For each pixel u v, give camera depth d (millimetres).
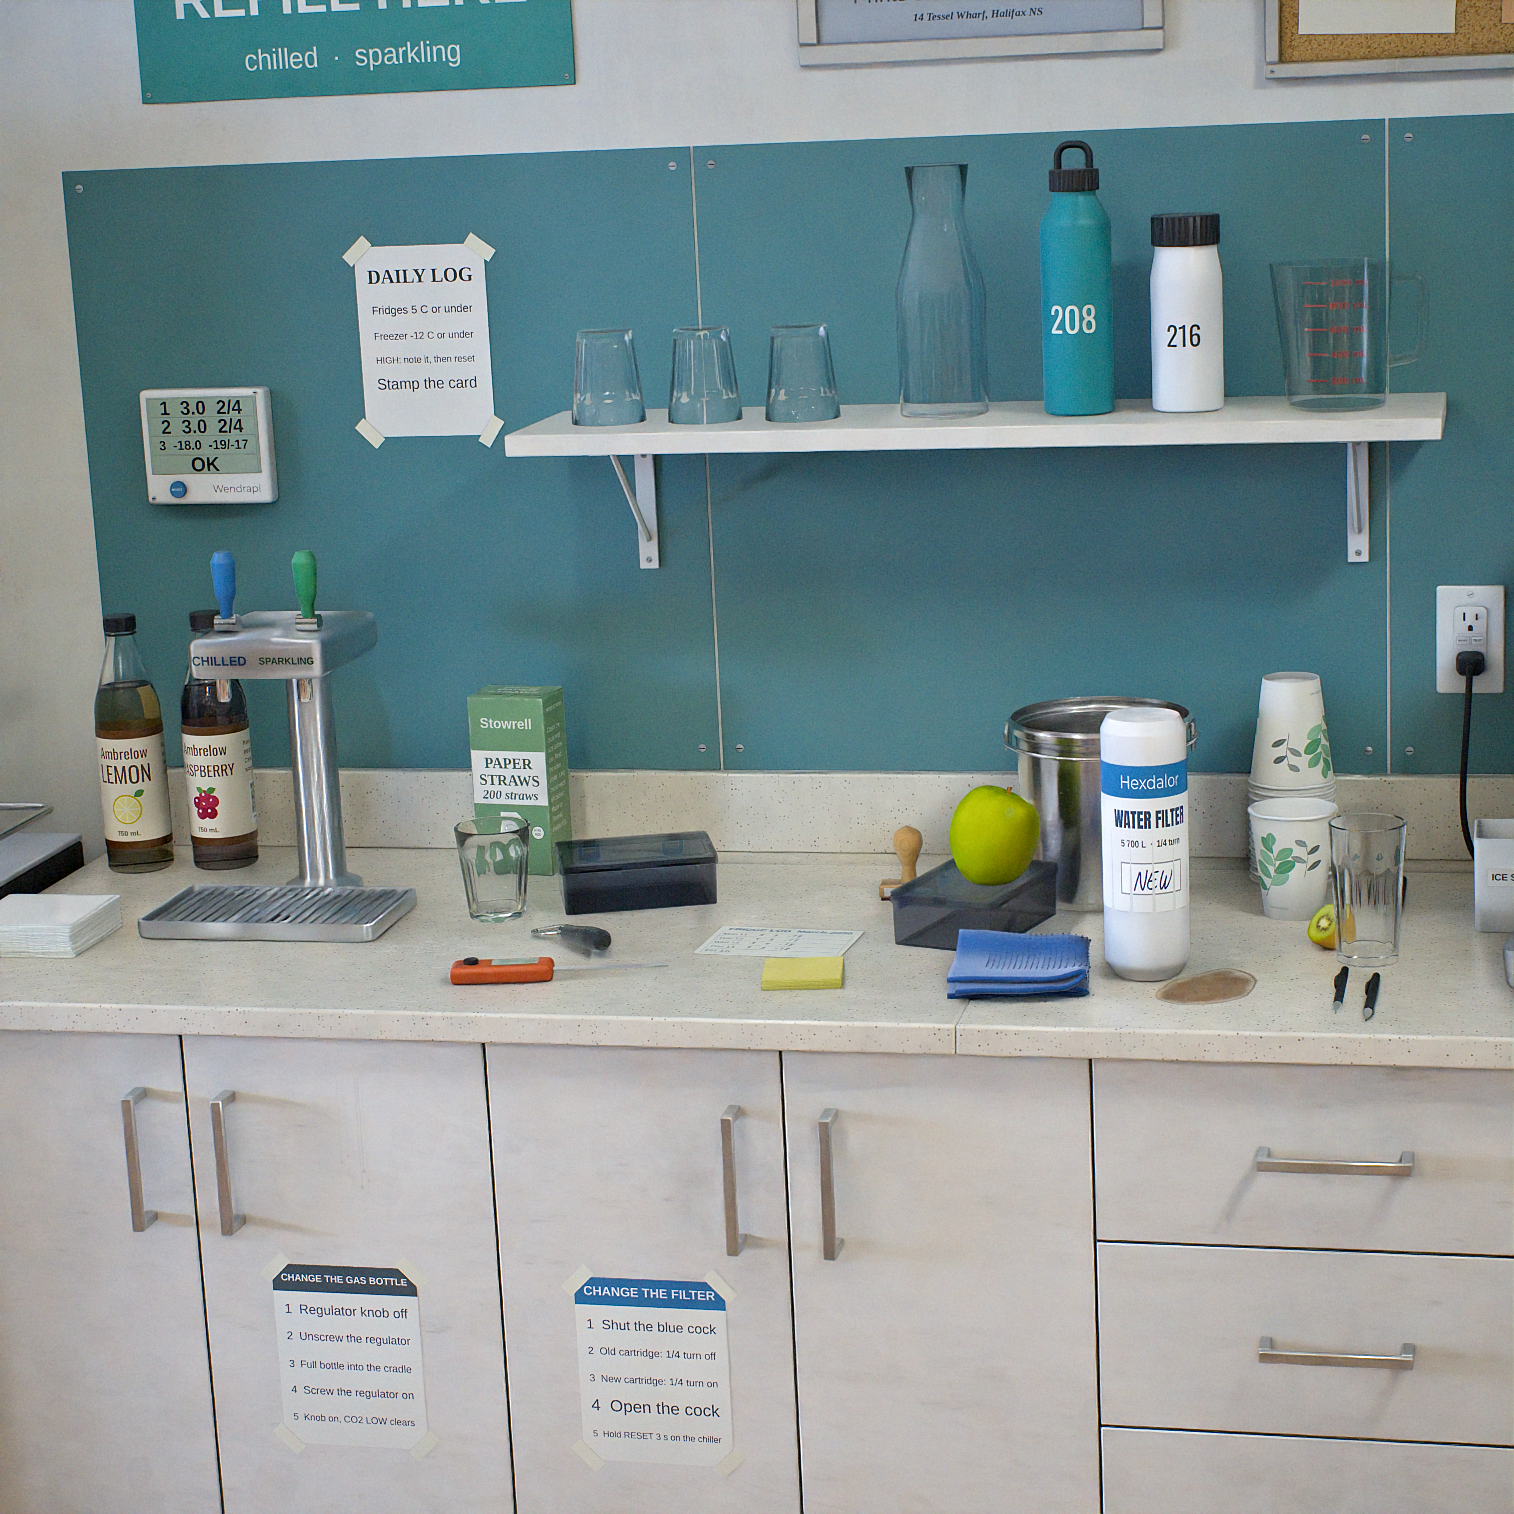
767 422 3333
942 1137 2976
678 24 3412
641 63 3430
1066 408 3255
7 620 3745
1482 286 3285
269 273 3575
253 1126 3135
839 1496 3083
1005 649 3483
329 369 3585
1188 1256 2948
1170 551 3418
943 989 3033
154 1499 3256
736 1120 2999
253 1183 3149
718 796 3574
